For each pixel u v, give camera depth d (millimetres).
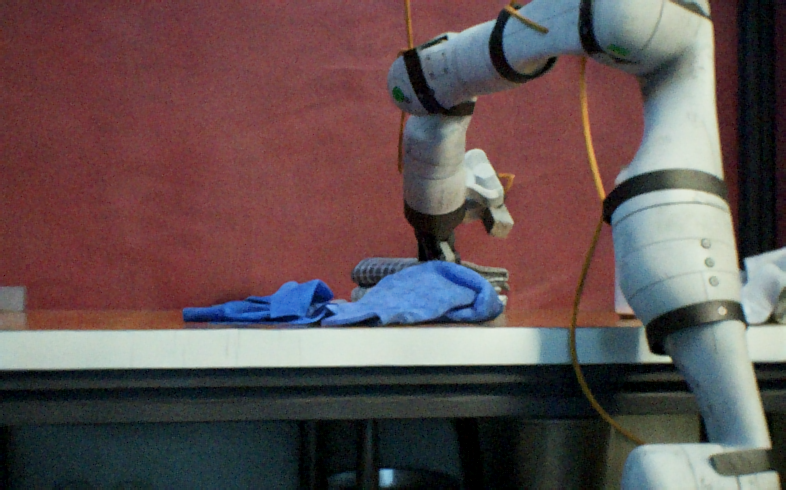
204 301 1760
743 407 859
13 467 2361
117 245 1742
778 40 1848
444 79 1218
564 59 1851
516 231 1837
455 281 1154
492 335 1001
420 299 1110
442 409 1004
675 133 954
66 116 1734
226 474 2444
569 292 1850
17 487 2362
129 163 1748
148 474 2413
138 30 1752
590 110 1859
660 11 971
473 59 1167
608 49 985
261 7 1781
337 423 2489
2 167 1716
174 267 1758
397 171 1806
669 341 906
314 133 1793
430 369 1002
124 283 1745
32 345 942
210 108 1765
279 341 973
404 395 1009
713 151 942
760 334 1038
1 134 1716
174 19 1761
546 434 2223
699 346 885
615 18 967
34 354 943
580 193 1855
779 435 2567
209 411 974
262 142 1781
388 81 1279
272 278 1782
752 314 1094
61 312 1662
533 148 1841
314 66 1793
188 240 1759
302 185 1790
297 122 1789
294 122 1789
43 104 1729
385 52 1806
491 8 1836
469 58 1173
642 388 1042
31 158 1725
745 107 1861
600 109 1861
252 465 2455
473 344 998
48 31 1731
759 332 1038
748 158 1852
